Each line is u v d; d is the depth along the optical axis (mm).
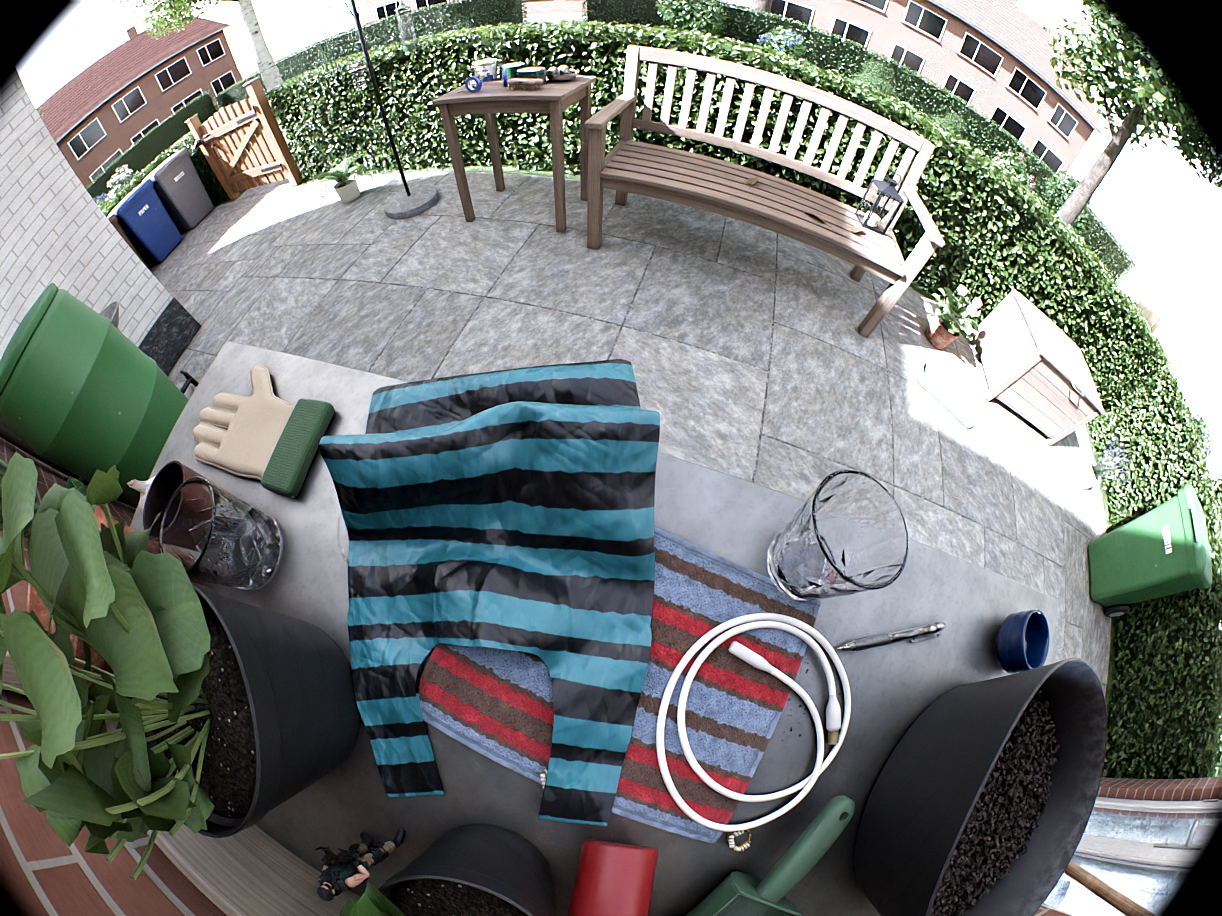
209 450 329
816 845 186
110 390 574
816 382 1418
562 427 271
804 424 1347
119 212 1260
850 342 1510
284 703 168
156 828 58
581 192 1786
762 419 1351
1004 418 1418
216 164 1865
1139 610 761
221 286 1735
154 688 73
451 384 356
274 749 143
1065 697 166
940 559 309
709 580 302
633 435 272
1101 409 927
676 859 224
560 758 246
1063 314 1182
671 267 1627
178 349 1494
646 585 296
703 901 190
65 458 482
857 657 280
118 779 55
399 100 1599
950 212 1230
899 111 924
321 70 1232
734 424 1339
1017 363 1191
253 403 348
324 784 235
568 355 1431
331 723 212
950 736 190
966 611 289
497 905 151
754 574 303
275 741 146
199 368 1478
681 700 264
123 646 73
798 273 1664
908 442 1335
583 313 1510
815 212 1234
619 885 174
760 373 1422
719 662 279
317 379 375
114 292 914
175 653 95
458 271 1615
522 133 1803
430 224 1777
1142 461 897
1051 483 1289
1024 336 1128
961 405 1389
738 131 1240
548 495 281
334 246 1761
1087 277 881
